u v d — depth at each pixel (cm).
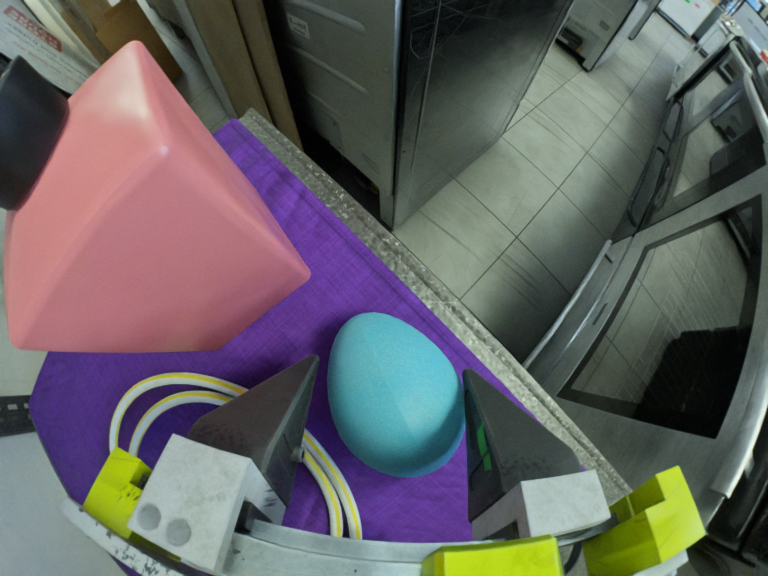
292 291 15.7
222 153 11.1
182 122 6.0
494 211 101.0
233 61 54.9
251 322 15.2
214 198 6.2
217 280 9.3
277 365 15.4
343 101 50.3
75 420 13.8
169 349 10.5
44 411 13.6
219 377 15.2
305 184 17.6
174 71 113.6
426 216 100.2
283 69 57.1
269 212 15.6
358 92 44.0
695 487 14.6
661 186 74.8
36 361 19.4
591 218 101.5
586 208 102.4
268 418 7.5
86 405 14.2
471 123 67.0
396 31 26.9
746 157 30.8
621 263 71.9
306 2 30.7
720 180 40.3
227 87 75.6
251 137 18.3
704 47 79.2
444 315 16.1
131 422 14.3
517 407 9.0
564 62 121.8
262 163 17.9
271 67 48.5
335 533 12.8
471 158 94.9
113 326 6.5
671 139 87.9
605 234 100.4
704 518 10.6
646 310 65.8
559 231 100.0
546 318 93.7
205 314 10.6
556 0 36.5
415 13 24.3
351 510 13.1
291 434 8.1
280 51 50.3
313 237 16.8
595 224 101.1
